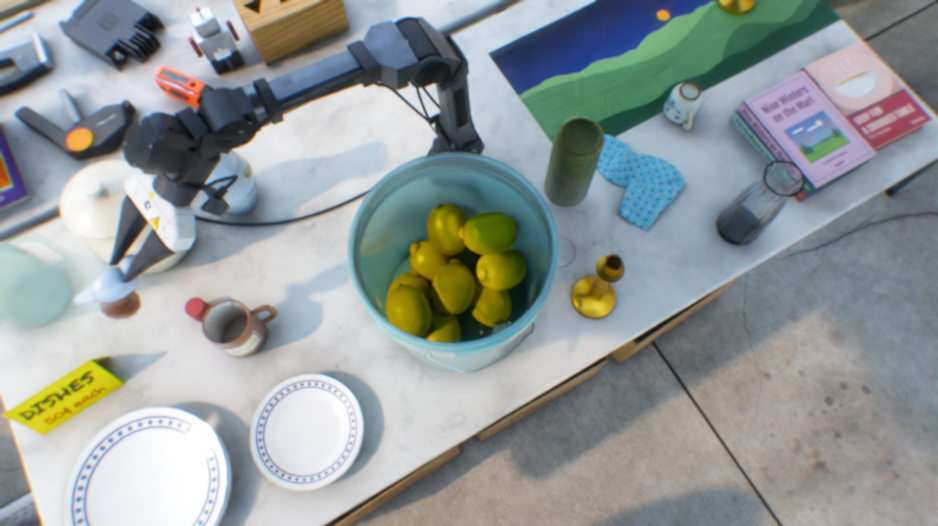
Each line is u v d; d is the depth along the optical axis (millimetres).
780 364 1913
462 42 1417
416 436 1123
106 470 1080
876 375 1903
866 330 1950
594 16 1440
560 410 1866
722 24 1432
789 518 1766
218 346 1089
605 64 1395
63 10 1445
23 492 1791
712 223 1265
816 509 1774
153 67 1393
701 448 1830
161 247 884
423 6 1451
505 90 1373
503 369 1164
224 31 1298
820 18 1437
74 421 1133
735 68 1391
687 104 1285
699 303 1735
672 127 1341
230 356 1173
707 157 1316
